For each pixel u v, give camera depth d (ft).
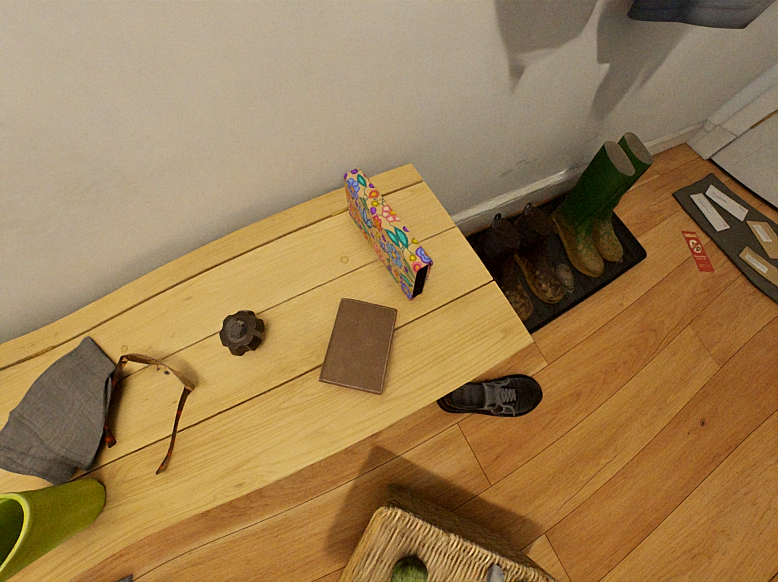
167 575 1.951
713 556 2.088
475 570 1.296
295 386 1.254
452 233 1.585
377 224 1.239
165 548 2.026
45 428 1.026
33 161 0.833
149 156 1.053
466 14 1.153
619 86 2.158
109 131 0.883
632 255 3.304
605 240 3.179
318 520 2.214
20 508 0.893
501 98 1.766
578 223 3.024
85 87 0.752
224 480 1.083
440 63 1.356
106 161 0.960
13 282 1.134
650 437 2.486
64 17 0.646
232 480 1.086
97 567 1.958
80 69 0.719
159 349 1.290
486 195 2.891
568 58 1.647
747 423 2.528
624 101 2.415
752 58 2.873
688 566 2.055
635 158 2.394
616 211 3.613
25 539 0.760
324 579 2.018
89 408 1.067
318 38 1.006
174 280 1.439
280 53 0.991
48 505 0.826
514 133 2.173
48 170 0.872
